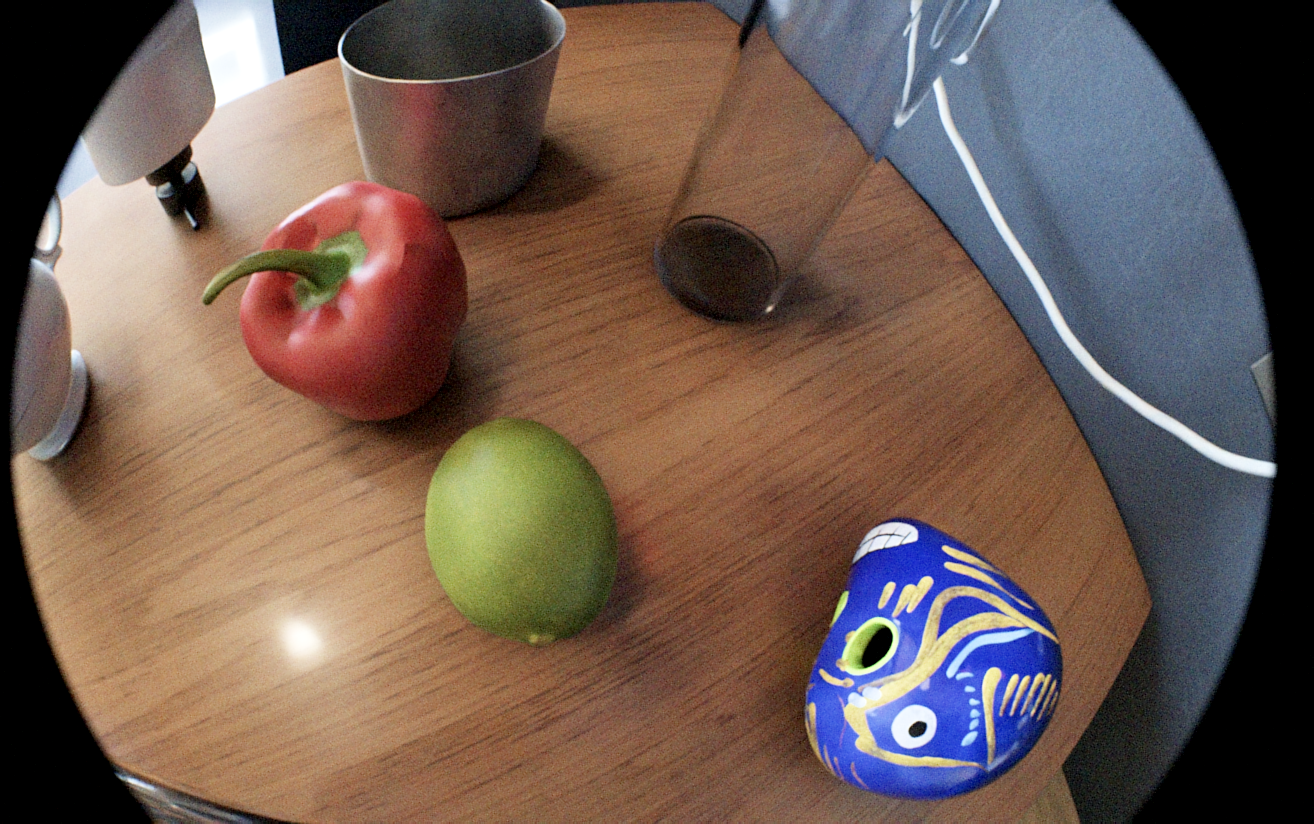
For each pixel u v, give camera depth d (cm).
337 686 16.4
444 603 18.6
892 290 29.5
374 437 20.2
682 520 21.7
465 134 20.0
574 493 15.2
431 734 16.6
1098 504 27.8
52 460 15.1
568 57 32.1
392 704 16.7
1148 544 26.6
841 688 15.6
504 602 14.1
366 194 16.3
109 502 15.9
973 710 12.9
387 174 21.8
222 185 22.9
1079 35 18.0
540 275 24.6
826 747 15.5
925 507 24.4
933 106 30.0
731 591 21.0
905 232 32.1
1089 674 23.0
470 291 23.6
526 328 23.4
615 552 16.1
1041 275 29.0
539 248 25.2
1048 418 29.2
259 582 17.0
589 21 34.9
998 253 31.4
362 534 18.8
